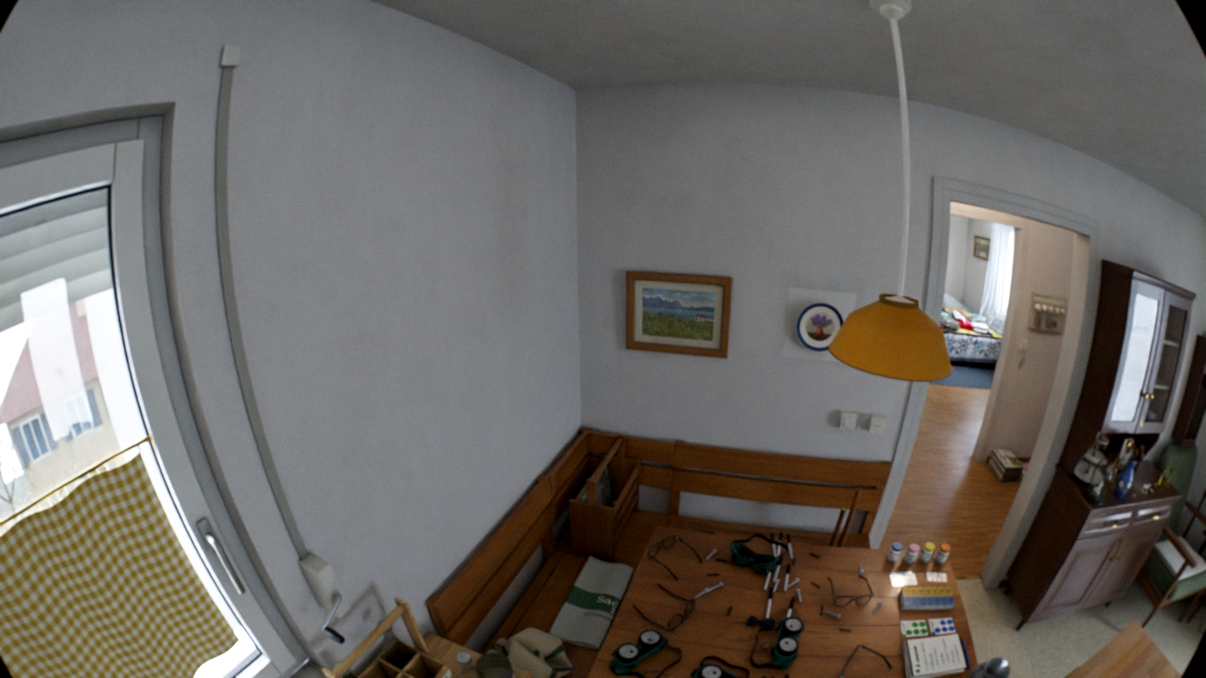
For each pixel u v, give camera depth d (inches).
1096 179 39.96
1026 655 43.67
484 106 48.70
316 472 31.86
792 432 75.70
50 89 6.27
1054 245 89.83
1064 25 13.59
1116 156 31.44
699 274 74.06
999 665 22.93
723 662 40.91
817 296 68.29
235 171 22.28
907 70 41.08
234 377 24.44
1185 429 30.90
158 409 19.61
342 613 29.97
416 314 43.12
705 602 50.56
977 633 56.35
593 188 75.88
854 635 41.11
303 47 24.43
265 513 26.58
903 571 49.35
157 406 19.54
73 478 12.21
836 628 42.89
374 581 37.79
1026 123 42.09
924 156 55.38
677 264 74.84
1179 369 28.77
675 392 81.17
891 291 63.55
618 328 81.48
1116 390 39.21
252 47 20.19
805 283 68.44
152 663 13.92
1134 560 33.33
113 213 14.83
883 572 50.20
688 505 86.73
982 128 49.40
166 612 17.67
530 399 68.37
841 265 65.56
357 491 36.37
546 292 70.26
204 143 19.28
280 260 27.47
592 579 68.54
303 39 24.14
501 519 62.18
